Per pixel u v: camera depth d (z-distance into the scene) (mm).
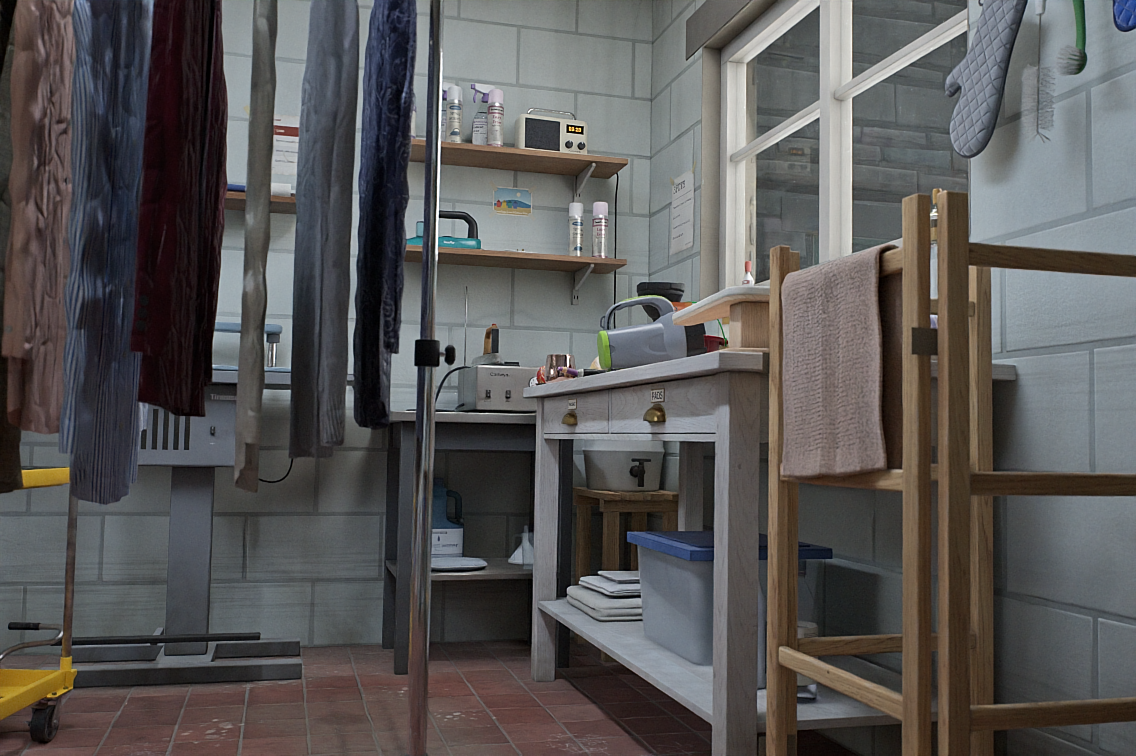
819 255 2804
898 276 1419
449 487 3686
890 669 2302
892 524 2311
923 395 1322
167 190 1172
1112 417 1706
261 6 1208
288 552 3529
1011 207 1966
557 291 3830
